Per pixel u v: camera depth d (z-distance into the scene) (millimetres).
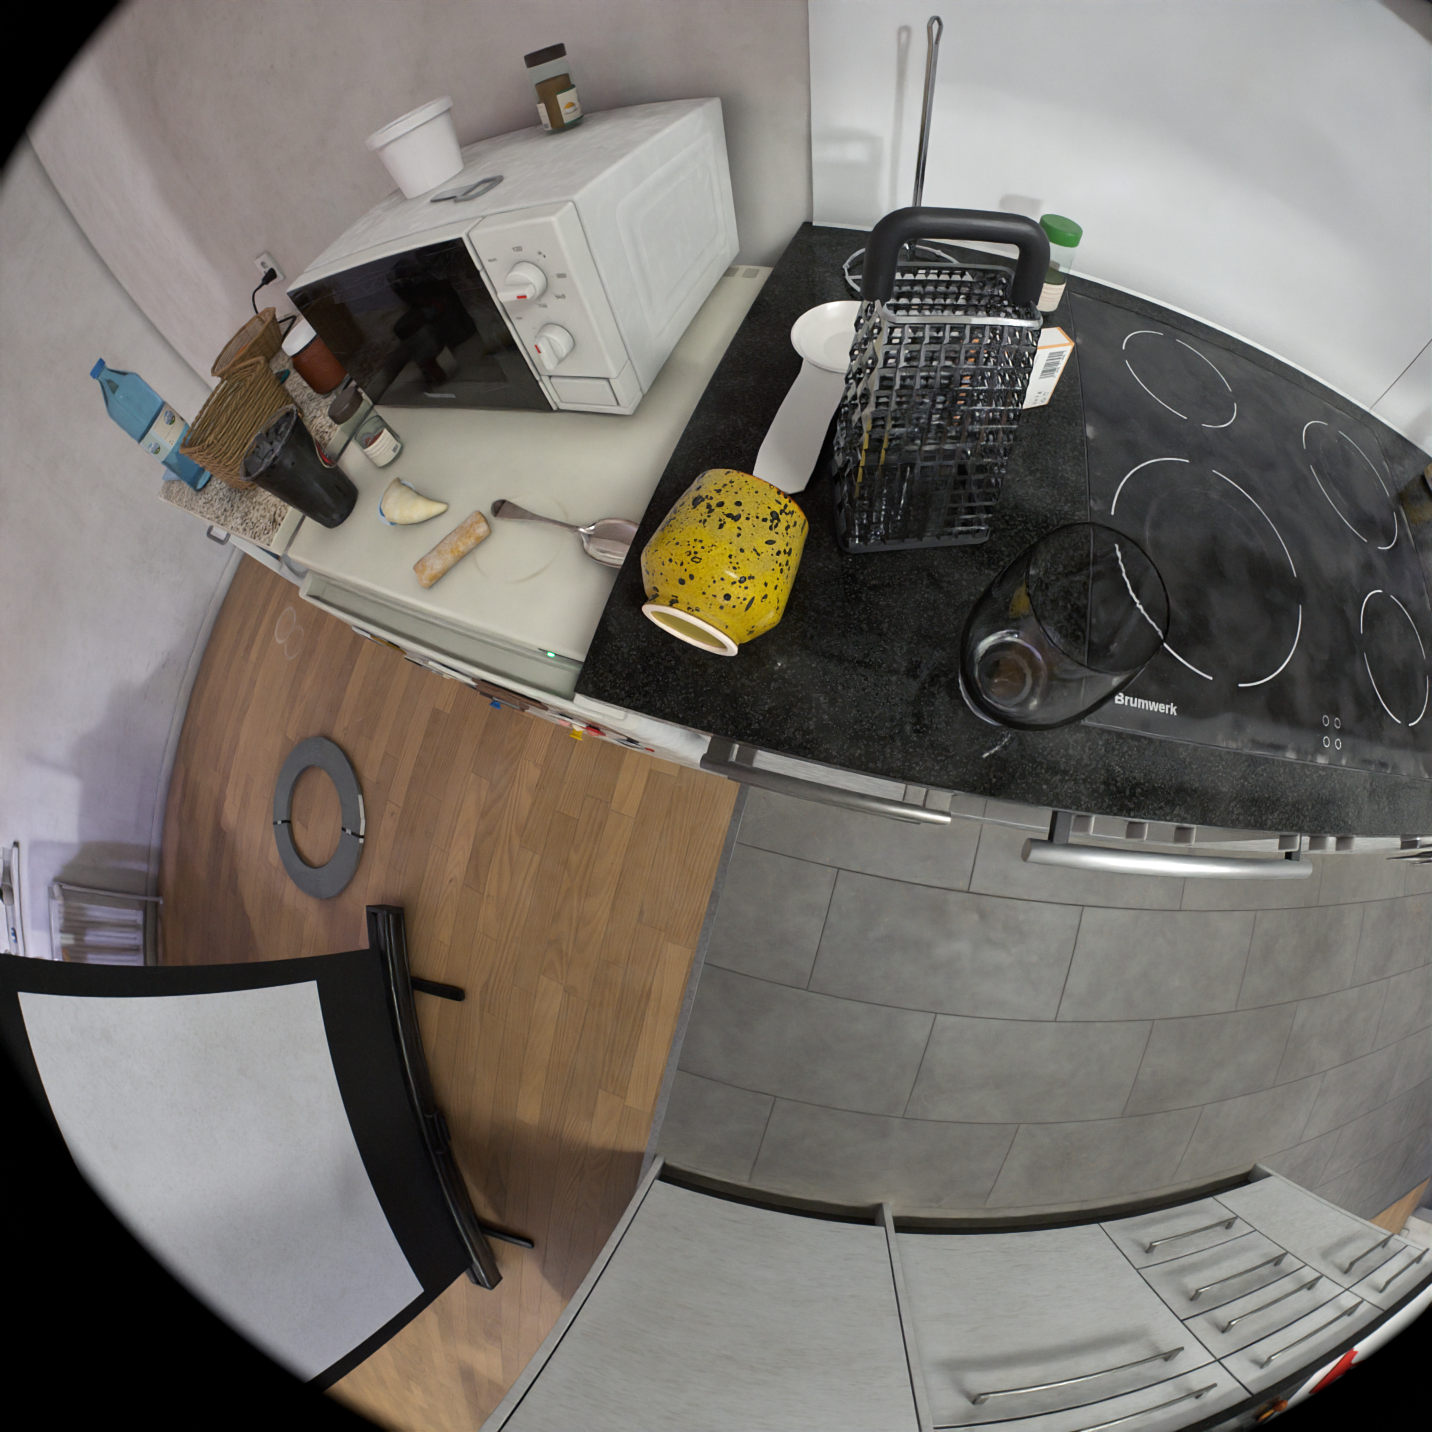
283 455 324
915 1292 398
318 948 897
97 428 535
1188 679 312
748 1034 920
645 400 480
